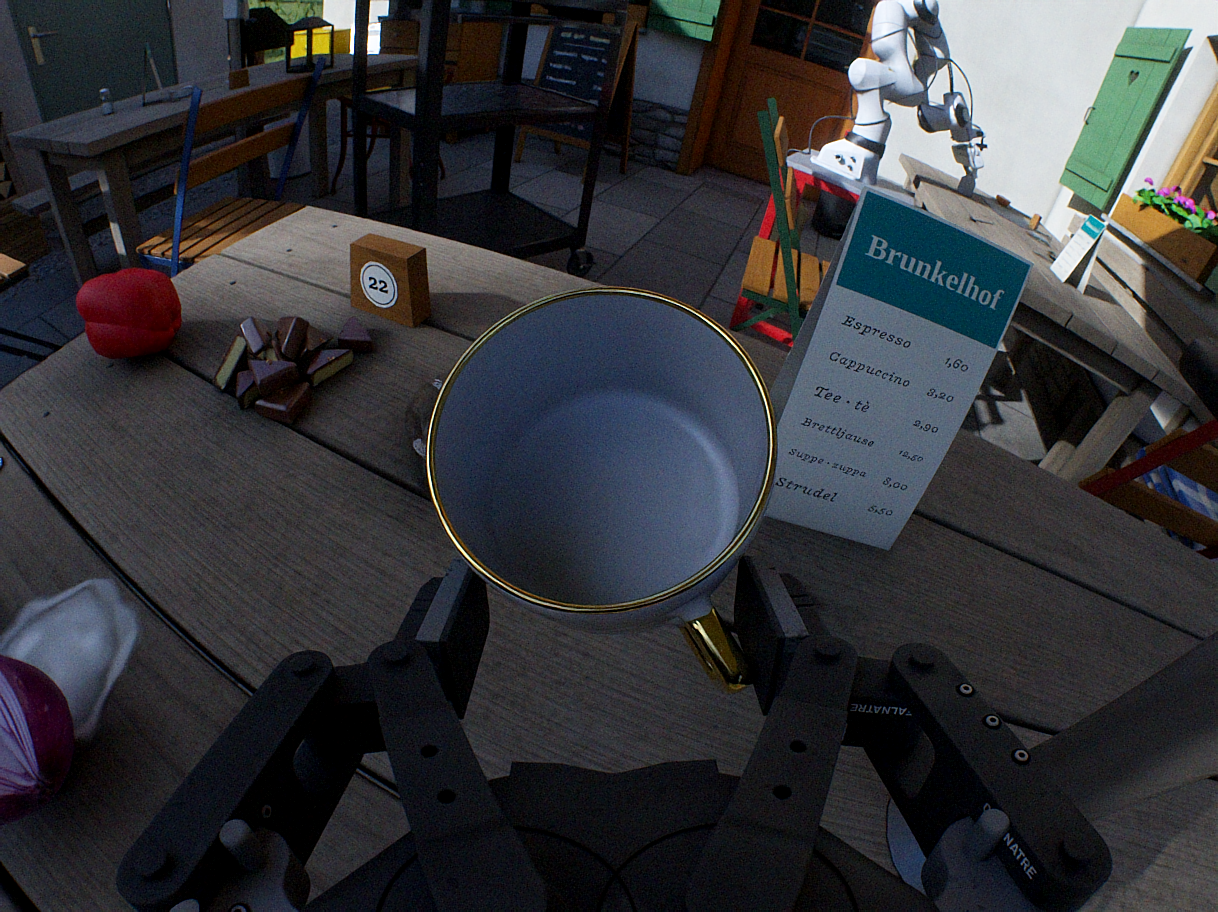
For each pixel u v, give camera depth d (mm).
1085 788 131
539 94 1689
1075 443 1491
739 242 2687
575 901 52
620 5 1351
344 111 2143
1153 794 111
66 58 1722
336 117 3756
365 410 348
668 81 3071
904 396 284
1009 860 51
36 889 110
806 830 55
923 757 89
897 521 325
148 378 329
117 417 296
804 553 326
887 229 242
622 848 60
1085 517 407
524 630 262
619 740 229
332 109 3997
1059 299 954
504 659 249
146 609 215
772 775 65
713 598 294
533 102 1557
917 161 1951
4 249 1534
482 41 2970
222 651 214
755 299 1272
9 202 1628
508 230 1875
